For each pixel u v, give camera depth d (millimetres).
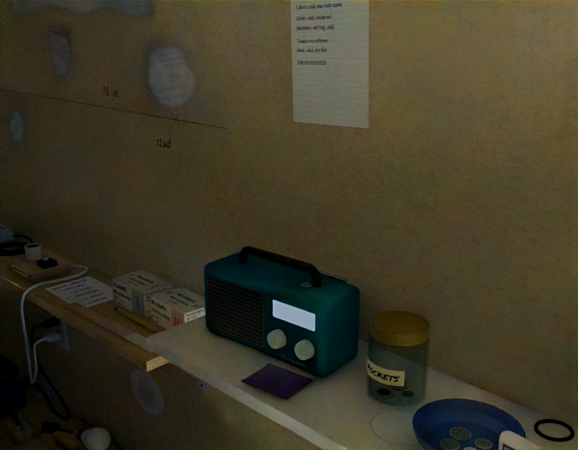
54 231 1685
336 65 949
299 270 983
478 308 866
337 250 1020
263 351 967
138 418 1569
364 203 965
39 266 1521
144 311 1309
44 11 1502
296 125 1028
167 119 1258
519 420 817
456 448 754
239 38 1079
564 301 783
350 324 923
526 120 772
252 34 1056
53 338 1748
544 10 733
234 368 941
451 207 865
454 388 888
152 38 1241
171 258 1340
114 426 1665
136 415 1573
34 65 1586
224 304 998
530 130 771
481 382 885
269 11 1021
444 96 840
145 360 1153
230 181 1165
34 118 1640
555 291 788
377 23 889
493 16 775
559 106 743
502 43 774
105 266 1536
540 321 809
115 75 1352
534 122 766
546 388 821
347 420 820
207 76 1153
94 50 1388
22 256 1587
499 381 866
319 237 1041
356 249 993
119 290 1357
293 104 1022
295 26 988
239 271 981
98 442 1590
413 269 927
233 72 1104
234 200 1167
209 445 1378
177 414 1443
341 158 978
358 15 905
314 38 967
